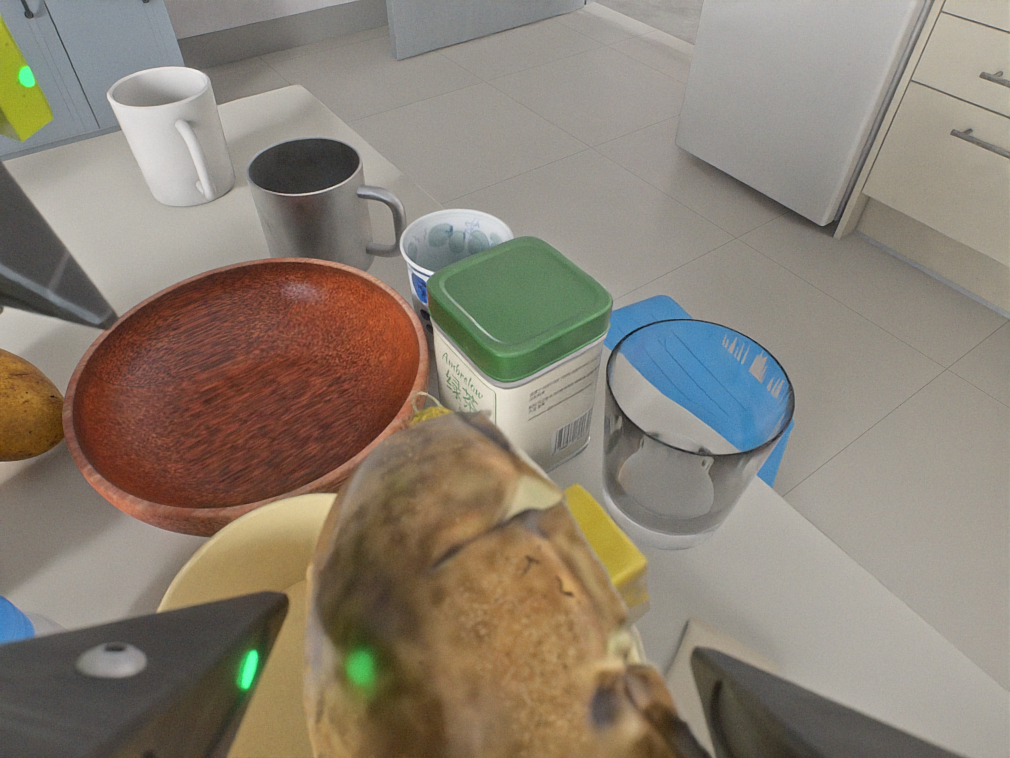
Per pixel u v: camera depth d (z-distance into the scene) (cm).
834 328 160.1
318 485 33.1
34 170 64.3
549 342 32.2
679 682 31.9
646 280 172.0
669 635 34.0
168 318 43.9
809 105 170.1
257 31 261.7
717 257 178.9
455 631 8.5
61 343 48.1
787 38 167.5
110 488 33.1
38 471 40.5
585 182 204.2
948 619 111.4
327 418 42.3
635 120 232.3
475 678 8.1
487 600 8.6
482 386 34.3
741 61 180.6
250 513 30.4
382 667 8.6
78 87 200.6
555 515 9.7
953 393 146.1
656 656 33.3
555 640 8.2
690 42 280.8
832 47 159.4
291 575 34.3
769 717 7.8
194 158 54.1
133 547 37.1
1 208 13.1
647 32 288.1
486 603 8.6
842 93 162.0
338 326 46.4
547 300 34.2
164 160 56.6
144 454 39.1
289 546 32.9
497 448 10.9
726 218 191.6
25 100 17.1
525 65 263.3
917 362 152.5
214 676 7.2
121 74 203.1
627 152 217.0
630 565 11.2
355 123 229.0
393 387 42.6
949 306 166.0
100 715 5.4
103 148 67.3
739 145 192.3
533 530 9.4
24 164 65.0
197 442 40.9
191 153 53.9
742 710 8.4
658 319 93.5
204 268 54.2
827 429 138.9
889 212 176.5
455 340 34.3
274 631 9.5
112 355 40.8
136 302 51.2
